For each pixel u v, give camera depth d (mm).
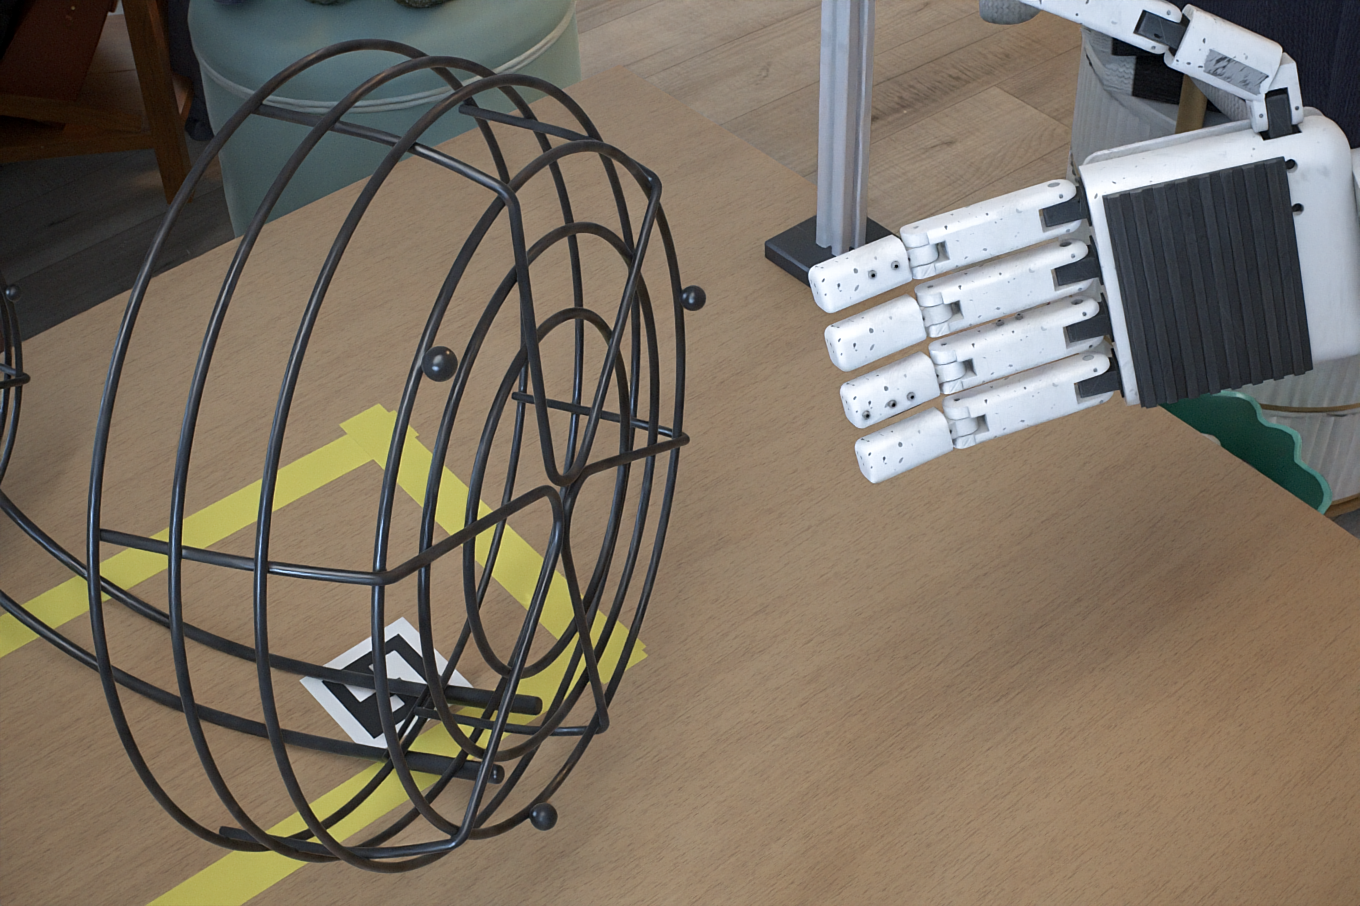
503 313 922
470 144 1045
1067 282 534
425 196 1005
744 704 726
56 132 2351
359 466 837
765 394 871
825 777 697
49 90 2292
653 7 2799
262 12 1940
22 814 684
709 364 888
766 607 766
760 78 2625
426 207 997
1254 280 519
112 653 750
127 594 754
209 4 1975
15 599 774
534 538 800
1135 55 1554
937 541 794
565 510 578
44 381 890
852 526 802
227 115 2005
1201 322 525
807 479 825
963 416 549
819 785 695
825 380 878
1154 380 538
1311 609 757
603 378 590
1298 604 759
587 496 819
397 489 825
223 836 560
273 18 1929
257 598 463
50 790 694
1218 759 697
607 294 933
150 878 662
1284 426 1565
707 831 679
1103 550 787
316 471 835
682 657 746
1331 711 713
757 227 975
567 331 910
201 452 847
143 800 691
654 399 650
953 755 704
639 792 694
